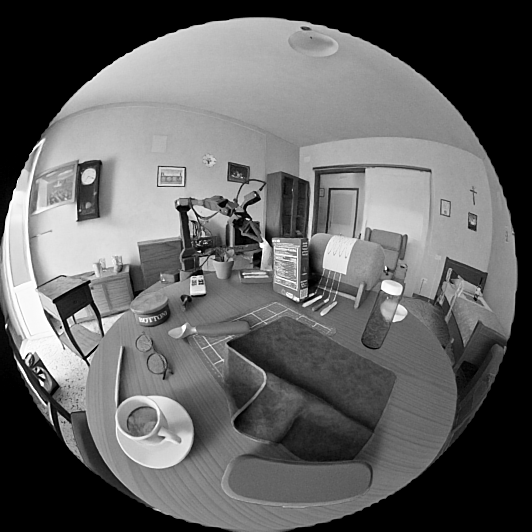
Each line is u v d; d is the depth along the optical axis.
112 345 0.267
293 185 2.900
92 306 0.833
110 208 1.449
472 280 1.154
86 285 0.786
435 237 1.687
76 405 0.403
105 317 1.405
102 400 0.143
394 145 1.732
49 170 0.581
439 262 1.698
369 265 0.438
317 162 3.009
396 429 0.119
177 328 0.353
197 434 0.147
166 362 0.246
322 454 0.119
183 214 0.781
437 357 0.222
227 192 2.478
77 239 1.237
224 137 2.094
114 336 0.296
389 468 0.060
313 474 0.078
